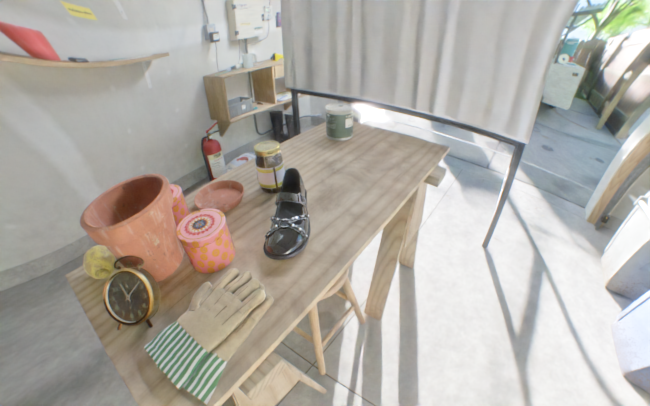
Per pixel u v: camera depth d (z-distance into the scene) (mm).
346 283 1070
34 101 1187
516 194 2175
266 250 601
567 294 1376
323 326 1287
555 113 4599
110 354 408
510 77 1062
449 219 1902
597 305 1301
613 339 1136
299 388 1055
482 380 1057
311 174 887
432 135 3058
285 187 759
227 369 415
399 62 1318
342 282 936
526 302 1358
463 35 1073
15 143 1191
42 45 1051
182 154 2044
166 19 1469
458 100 1271
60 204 1386
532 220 1908
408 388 1055
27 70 1152
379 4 1187
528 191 2221
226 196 785
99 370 1017
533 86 1020
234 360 429
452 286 1463
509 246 1696
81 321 1196
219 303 489
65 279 1407
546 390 984
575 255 1618
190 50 1702
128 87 1465
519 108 1114
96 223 457
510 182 1369
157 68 1567
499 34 985
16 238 1304
